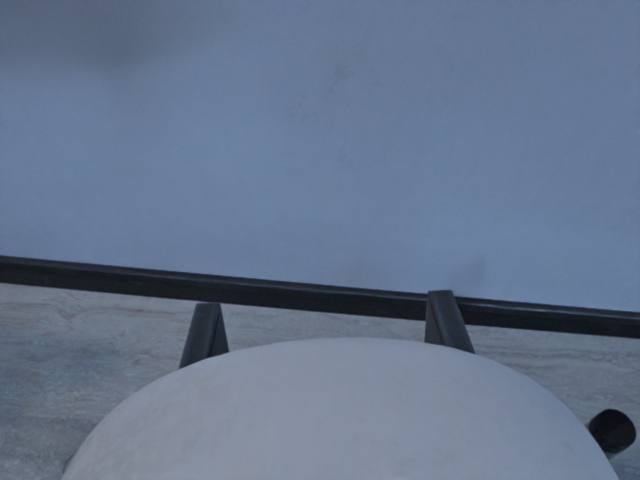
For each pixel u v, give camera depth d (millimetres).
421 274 397
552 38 249
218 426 56
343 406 56
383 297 412
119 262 406
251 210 353
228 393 60
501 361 392
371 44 257
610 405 376
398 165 316
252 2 244
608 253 367
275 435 53
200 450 54
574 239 357
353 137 301
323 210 349
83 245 392
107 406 349
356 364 62
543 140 295
